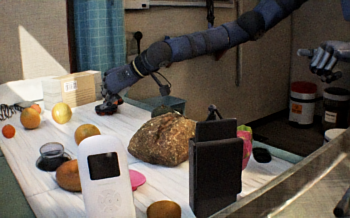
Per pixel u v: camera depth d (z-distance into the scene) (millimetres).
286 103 3553
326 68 525
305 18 3155
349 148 400
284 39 3267
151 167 645
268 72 3178
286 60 3372
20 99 1161
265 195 270
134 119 970
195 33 872
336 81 3021
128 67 884
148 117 985
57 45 1656
